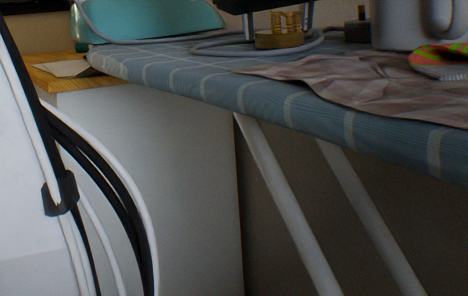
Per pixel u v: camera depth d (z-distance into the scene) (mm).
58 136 211
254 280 1041
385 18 466
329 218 830
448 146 231
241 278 1043
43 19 2050
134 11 794
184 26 833
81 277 173
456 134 233
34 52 2036
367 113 279
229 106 392
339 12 780
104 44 781
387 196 720
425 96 299
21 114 170
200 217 1012
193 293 1005
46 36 2054
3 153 166
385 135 261
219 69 449
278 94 343
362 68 401
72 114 925
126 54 601
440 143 234
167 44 675
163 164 986
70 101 924
